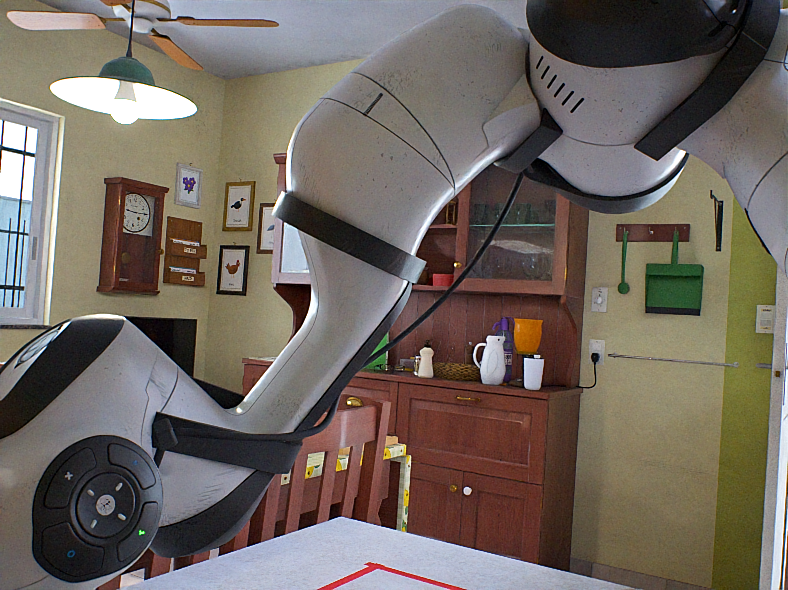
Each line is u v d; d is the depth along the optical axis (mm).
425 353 3374
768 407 3028
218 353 4652
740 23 397
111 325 446
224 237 4679
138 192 4058
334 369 498
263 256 4501
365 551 1258
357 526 1403
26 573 347
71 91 1804
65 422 383
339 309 491
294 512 1525
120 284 3983
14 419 395
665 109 437
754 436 3049
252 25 2894
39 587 353
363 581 1115
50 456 354
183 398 462
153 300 4341
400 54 469
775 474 2306
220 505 469
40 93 3676
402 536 1358
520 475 3089
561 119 464
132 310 4216
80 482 357
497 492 3139
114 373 421
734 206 3138
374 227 464
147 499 383
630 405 3319
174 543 470
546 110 471
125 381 423
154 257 4180
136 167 4196
